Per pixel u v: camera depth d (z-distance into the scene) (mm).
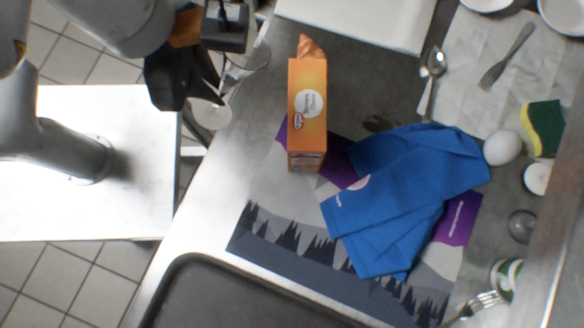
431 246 741
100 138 898
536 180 757
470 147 772
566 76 814
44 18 1782
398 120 791
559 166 252
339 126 786
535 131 765
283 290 701
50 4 301
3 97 606
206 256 710
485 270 735
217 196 754
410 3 830
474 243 744
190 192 755
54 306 1539
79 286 1555
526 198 763
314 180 763
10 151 614
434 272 732
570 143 251
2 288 1550
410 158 752
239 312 710
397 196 735
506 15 840
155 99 413
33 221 868
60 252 1580
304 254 734
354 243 735
